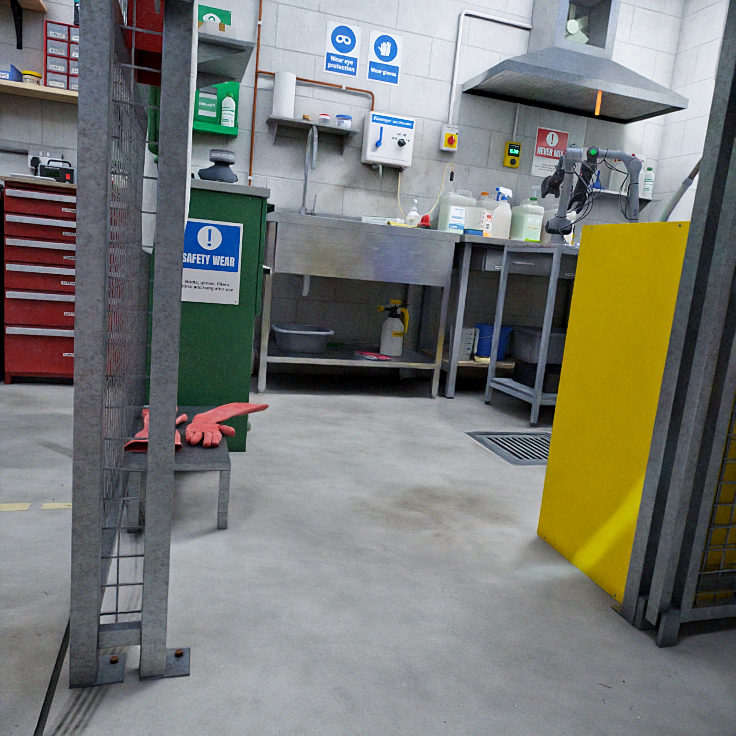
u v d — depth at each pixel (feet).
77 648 3.138
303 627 3.878
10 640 3.489
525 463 7.694
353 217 11.712
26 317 8.943
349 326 12.150
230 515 5.393
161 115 2.795
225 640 3.675
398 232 10.041
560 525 5.289
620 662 3.841
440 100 11.841
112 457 4.647
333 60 11.104
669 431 4.041
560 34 11.275
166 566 3.197
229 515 5.391
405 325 11.408
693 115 12.641
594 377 4.940
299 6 10.776
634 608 4.254
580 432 5.081
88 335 2.876
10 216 8.553
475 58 11.893
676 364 3.986
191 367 6.743
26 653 3.395
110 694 3.154
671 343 4.034
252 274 6.751
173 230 2.901
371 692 3.357
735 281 3.821
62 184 8.718
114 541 4.197
